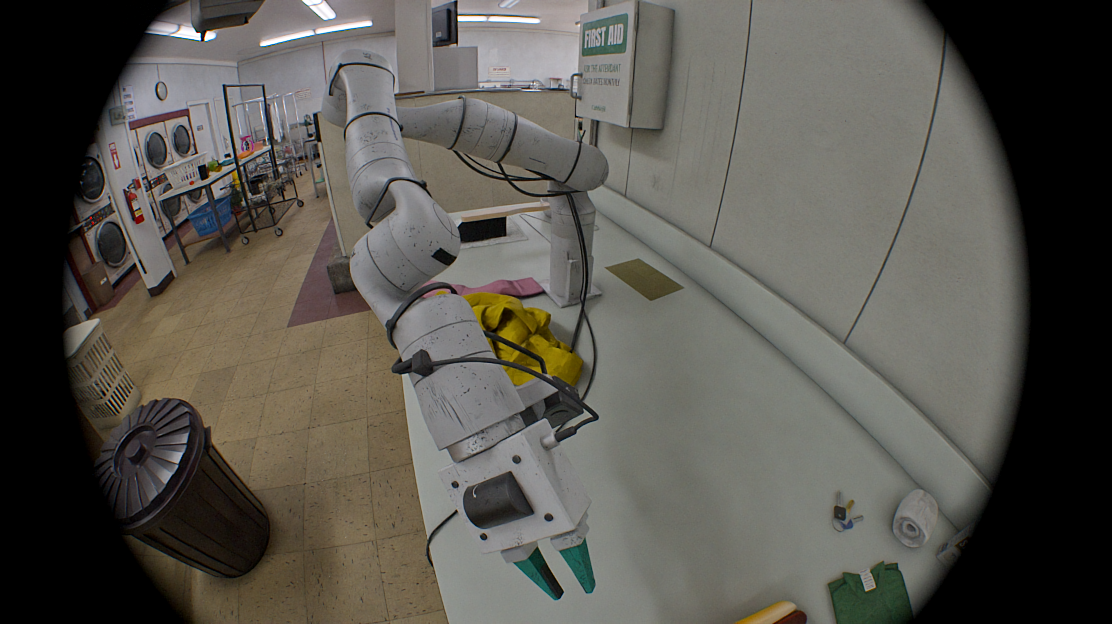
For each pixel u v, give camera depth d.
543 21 6.857
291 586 0.807
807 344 0.586
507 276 0.877
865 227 0.447
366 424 1.455
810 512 0.367
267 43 4.557
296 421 1.413
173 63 3.070
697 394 0.567
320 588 0.832
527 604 0.304
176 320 1.968
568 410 0.348
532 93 2.163
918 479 0.353
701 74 0.696
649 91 0.804
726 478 0.431
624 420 0.526
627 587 0.319
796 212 0.577
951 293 0.316
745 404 0.543
